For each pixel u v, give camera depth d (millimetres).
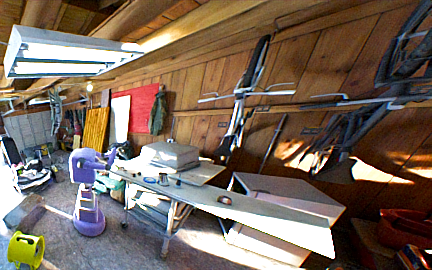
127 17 927
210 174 1336
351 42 1214
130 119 3284
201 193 1182
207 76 2010
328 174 1031
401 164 1190
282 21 1441
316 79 1382
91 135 4151
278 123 1634
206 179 1275
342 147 1040
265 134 1733
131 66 2256
